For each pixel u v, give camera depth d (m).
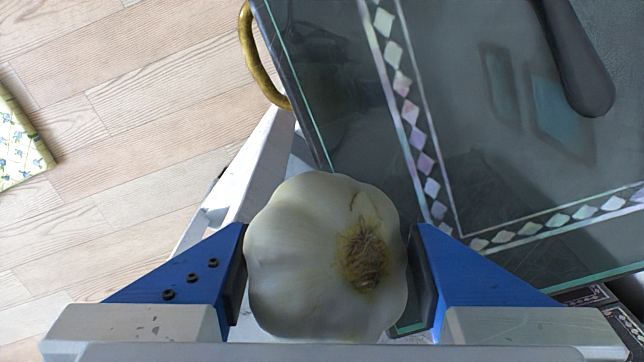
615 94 0.181
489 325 0.078
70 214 1.022
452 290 0.089
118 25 0.834
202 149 0.949
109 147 0.946
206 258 0.100
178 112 0.911
